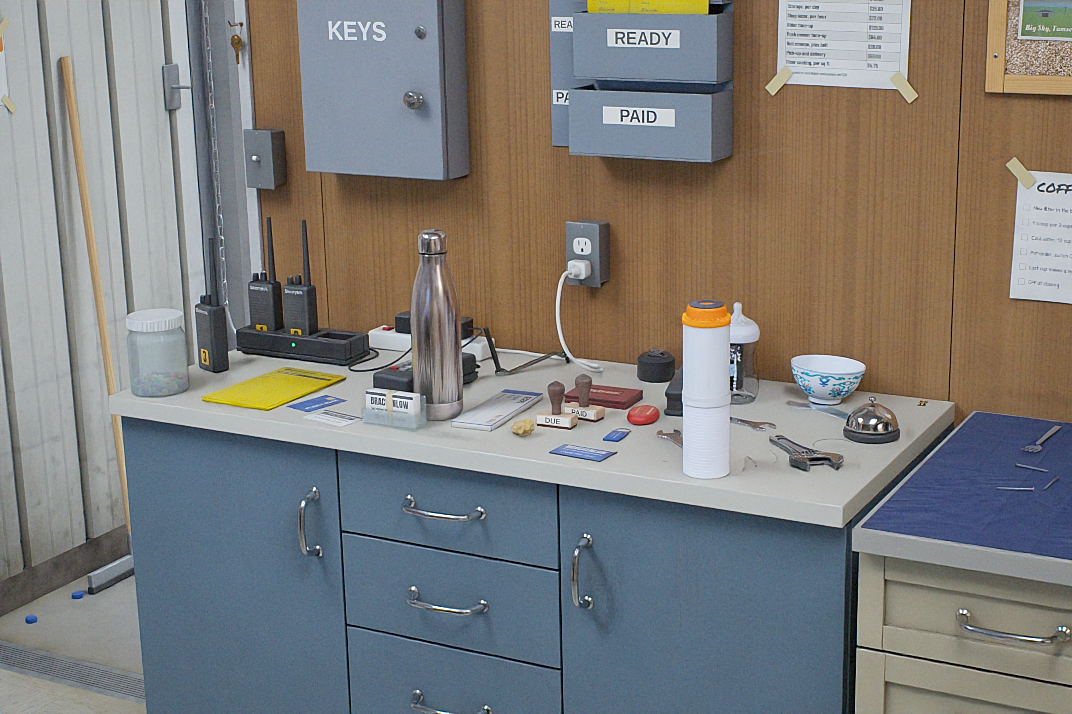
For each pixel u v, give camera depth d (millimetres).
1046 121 2667
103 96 4542
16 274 4337
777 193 2904
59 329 4488
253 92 3367
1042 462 2561
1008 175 2714
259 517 2914
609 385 2977
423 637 2807
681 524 2530
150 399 2955
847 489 2439
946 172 2759
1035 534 2280
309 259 3399
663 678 2606
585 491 2595
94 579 4538
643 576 2581
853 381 2799
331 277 3384
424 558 2769
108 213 4603
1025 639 2220
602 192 3059
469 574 2734
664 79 2876
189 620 3048
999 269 2755
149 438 2992
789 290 2934
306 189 3363
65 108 4426
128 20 4594
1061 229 2691
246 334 3219
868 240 2847
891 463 2555
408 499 2745
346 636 2889
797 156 2872
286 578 2917
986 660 2299
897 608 2351
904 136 2778
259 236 3430
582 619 2651
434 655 2805
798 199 2888
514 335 3215
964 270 2782
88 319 4578
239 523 2939
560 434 2715
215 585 2999
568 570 2643
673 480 2493
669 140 2875
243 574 2962
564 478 2578
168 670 3101
